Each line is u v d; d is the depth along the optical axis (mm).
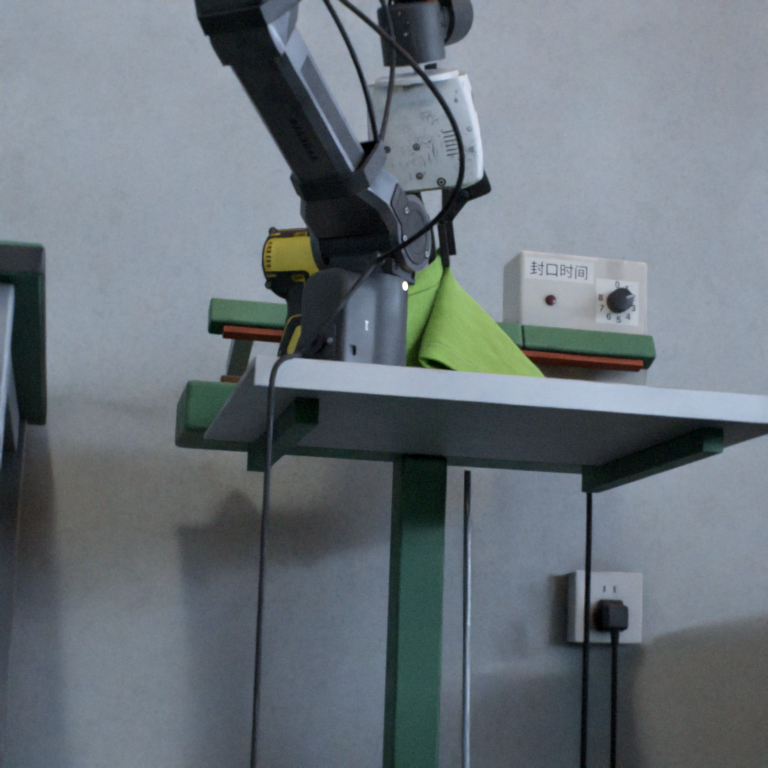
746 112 2039
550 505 1882
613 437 1411
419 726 1568
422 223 1255
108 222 1830
